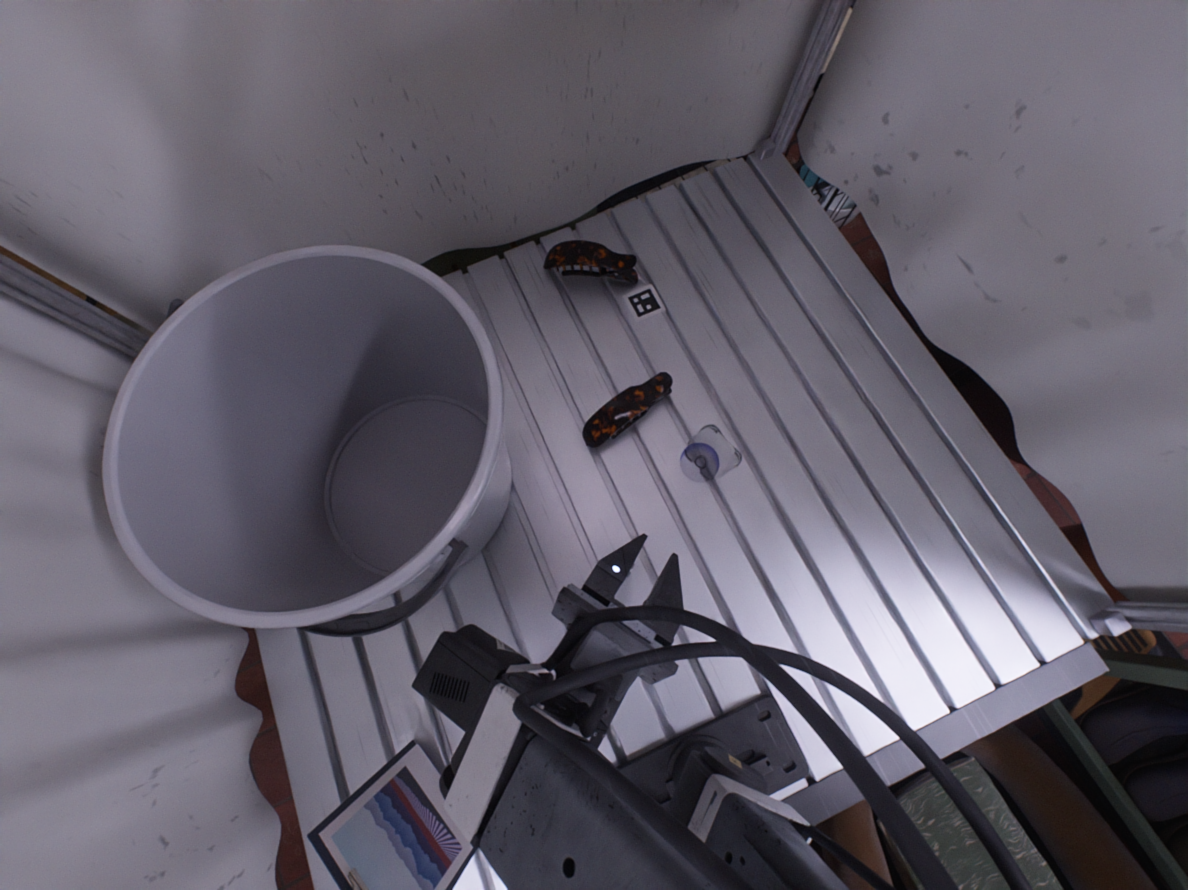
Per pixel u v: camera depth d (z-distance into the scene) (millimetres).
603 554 543
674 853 192
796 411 580
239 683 1211
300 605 335
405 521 558
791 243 647
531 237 774
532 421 604
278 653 528
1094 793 1054
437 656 358
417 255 646
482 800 237
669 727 502
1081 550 904
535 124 518
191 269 505
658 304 629
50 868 314
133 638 416
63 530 401
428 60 433
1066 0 382
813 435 571
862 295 620
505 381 608
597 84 510
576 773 224
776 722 480
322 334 460
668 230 661
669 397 594
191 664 460
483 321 634
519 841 221
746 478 560
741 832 303
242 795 472
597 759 199
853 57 554
